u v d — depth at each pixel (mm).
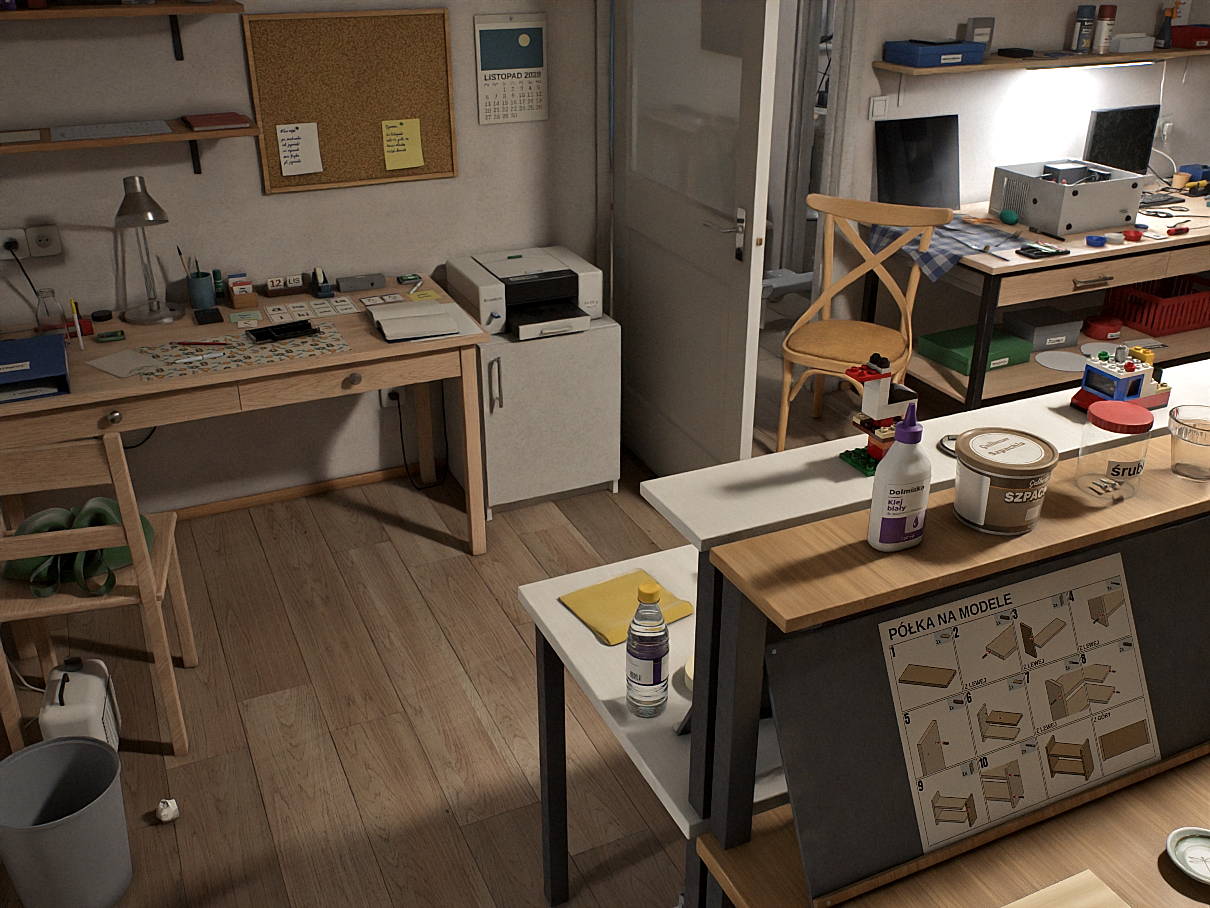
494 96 3622
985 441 1338
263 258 3521
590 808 2554
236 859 2414
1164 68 4592
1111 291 4916
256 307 3414
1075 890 1358
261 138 3361
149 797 2581
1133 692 1586
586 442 3760
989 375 4323
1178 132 5005
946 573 1243
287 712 2852
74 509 2821
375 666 3026
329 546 3589
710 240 3350
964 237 4154
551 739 2115
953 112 4434
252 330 3177
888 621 1440
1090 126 4543
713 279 3398
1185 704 1622
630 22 3598
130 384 2866
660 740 1653
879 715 1426
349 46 3369
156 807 2552
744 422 3375
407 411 3942
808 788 1380
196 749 2727
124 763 2682
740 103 3058
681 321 3632
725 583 1316
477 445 3384
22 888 2207
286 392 3068
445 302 3462
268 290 3493
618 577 2037
